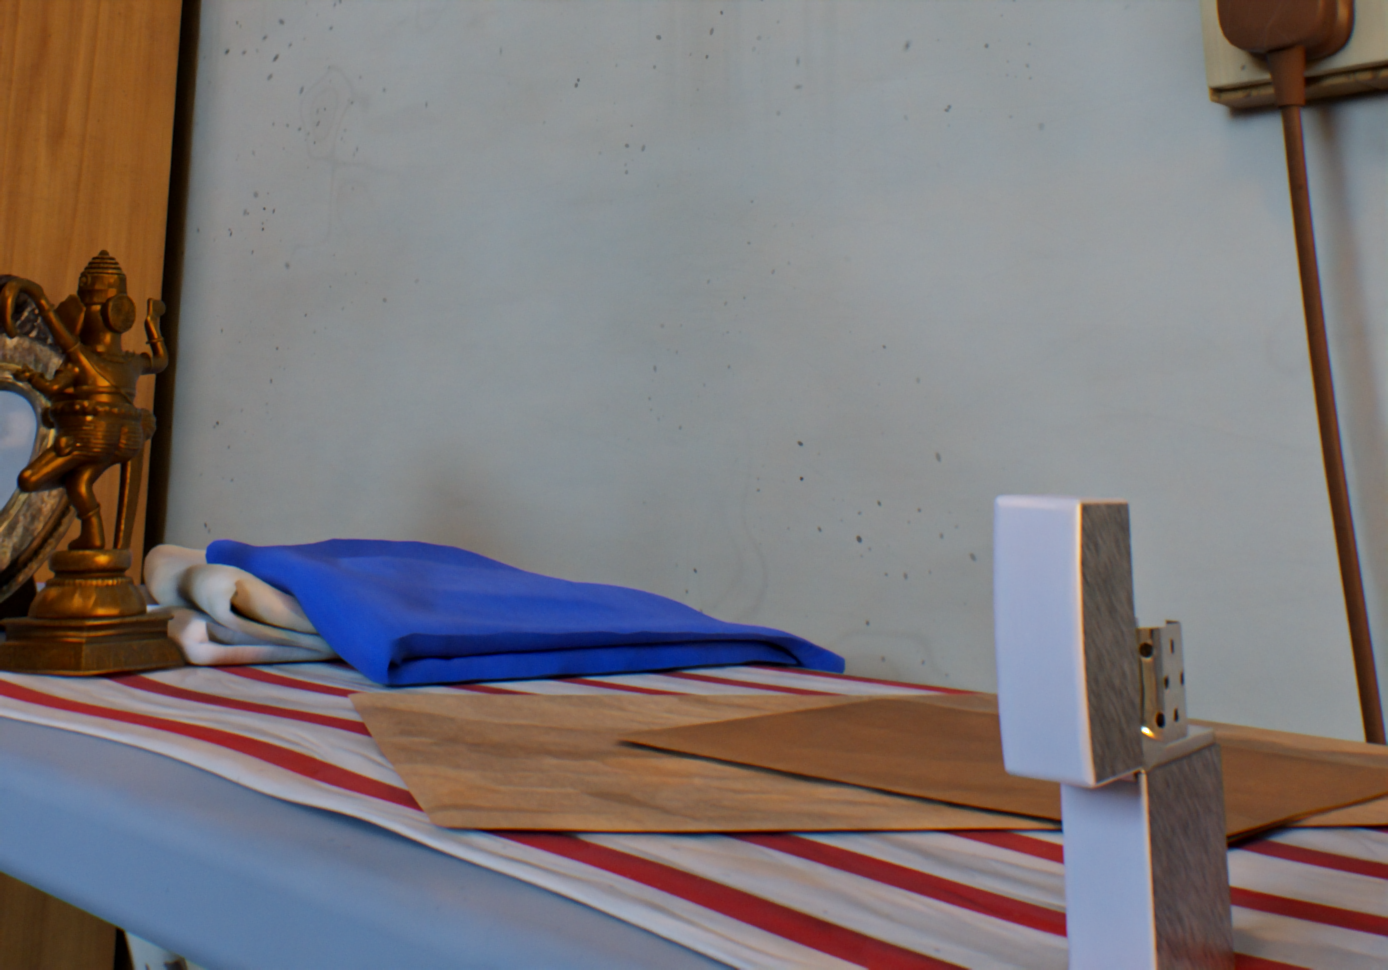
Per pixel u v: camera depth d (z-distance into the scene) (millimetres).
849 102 814
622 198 923
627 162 925
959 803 385
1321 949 276
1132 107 699
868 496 765
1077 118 718
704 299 863
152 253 1250
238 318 1203
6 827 419
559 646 599
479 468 974
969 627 714
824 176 818
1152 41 698
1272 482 629
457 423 997
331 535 1072
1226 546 638
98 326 611
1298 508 620
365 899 312
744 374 834
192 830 360
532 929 284
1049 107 729
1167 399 666
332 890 319
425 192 1061
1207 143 672
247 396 1176
